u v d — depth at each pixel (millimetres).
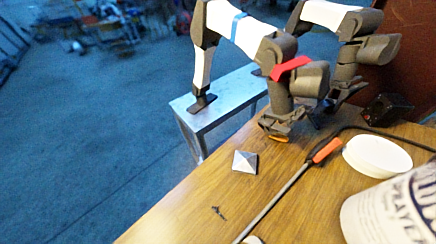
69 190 1427
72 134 2076
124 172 1497
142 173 1461
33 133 2220
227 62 3265
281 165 414
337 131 450
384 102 428
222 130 1751
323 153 377
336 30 410
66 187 1456
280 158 430
